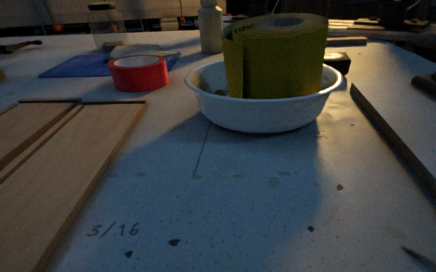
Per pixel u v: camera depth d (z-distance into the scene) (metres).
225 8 1.782
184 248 0.232
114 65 0.545
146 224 0.257
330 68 0.416
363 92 0.458
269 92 0.356
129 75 0.531
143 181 0.311
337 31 0.915
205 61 0.728
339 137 0.373
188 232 0.247
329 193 0.281
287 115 0.351
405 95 0.440
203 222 0.256
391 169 0.310
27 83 0.635
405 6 0.829
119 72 0.532
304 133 0.386
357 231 0.239
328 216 0.255
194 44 0.912
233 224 0.252
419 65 0.621
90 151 0.349
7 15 1.678
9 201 0.276
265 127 0.365
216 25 0.748
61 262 0.226
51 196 0.279
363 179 0.297
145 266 0.220
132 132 0.411
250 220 0.255
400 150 0.332
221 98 0.337
